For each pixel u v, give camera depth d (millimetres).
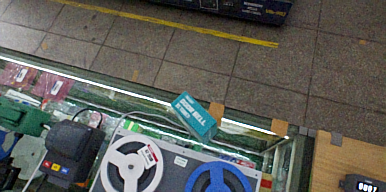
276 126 689
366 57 1759
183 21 2038
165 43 1969
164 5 2125
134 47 1983
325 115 1626
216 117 715
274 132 684
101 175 618
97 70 1930
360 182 558
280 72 1777
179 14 2071
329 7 1956
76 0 2246
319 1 1988
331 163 622
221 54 1881
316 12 1949
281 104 1683
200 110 572
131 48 1982
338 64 1759
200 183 607
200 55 1895
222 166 599
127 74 1891
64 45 2057
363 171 608
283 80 1751
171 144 653
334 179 607
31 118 690
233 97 1736
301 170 650
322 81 1720
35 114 701
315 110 1645
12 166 698
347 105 1638
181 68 1867
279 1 1641
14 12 2261
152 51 1951
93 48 2017
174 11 2088
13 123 653
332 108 1640
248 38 1915
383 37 1809
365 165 612
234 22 1986
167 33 2006
